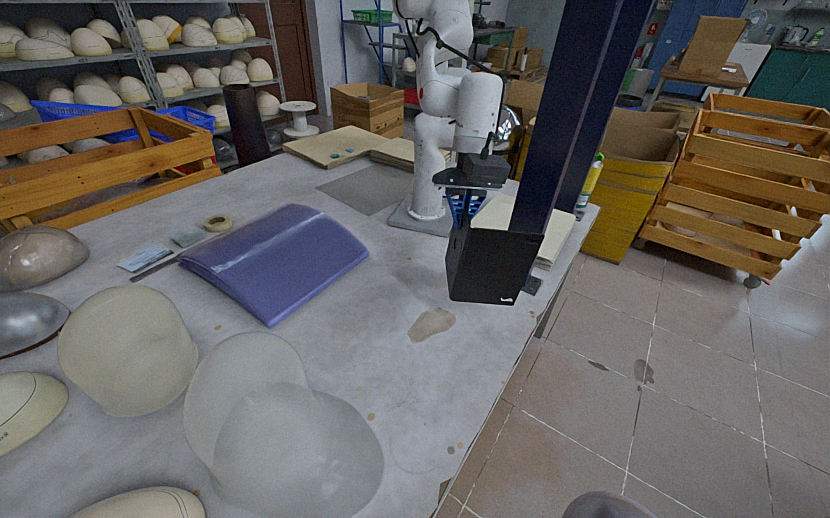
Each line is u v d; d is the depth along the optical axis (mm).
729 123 2166
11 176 1412
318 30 3709
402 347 740
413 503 518
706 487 1196
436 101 646
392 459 565
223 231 1044
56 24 2008
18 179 1431
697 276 2108
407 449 578
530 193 764
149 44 2169
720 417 1400
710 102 2386
